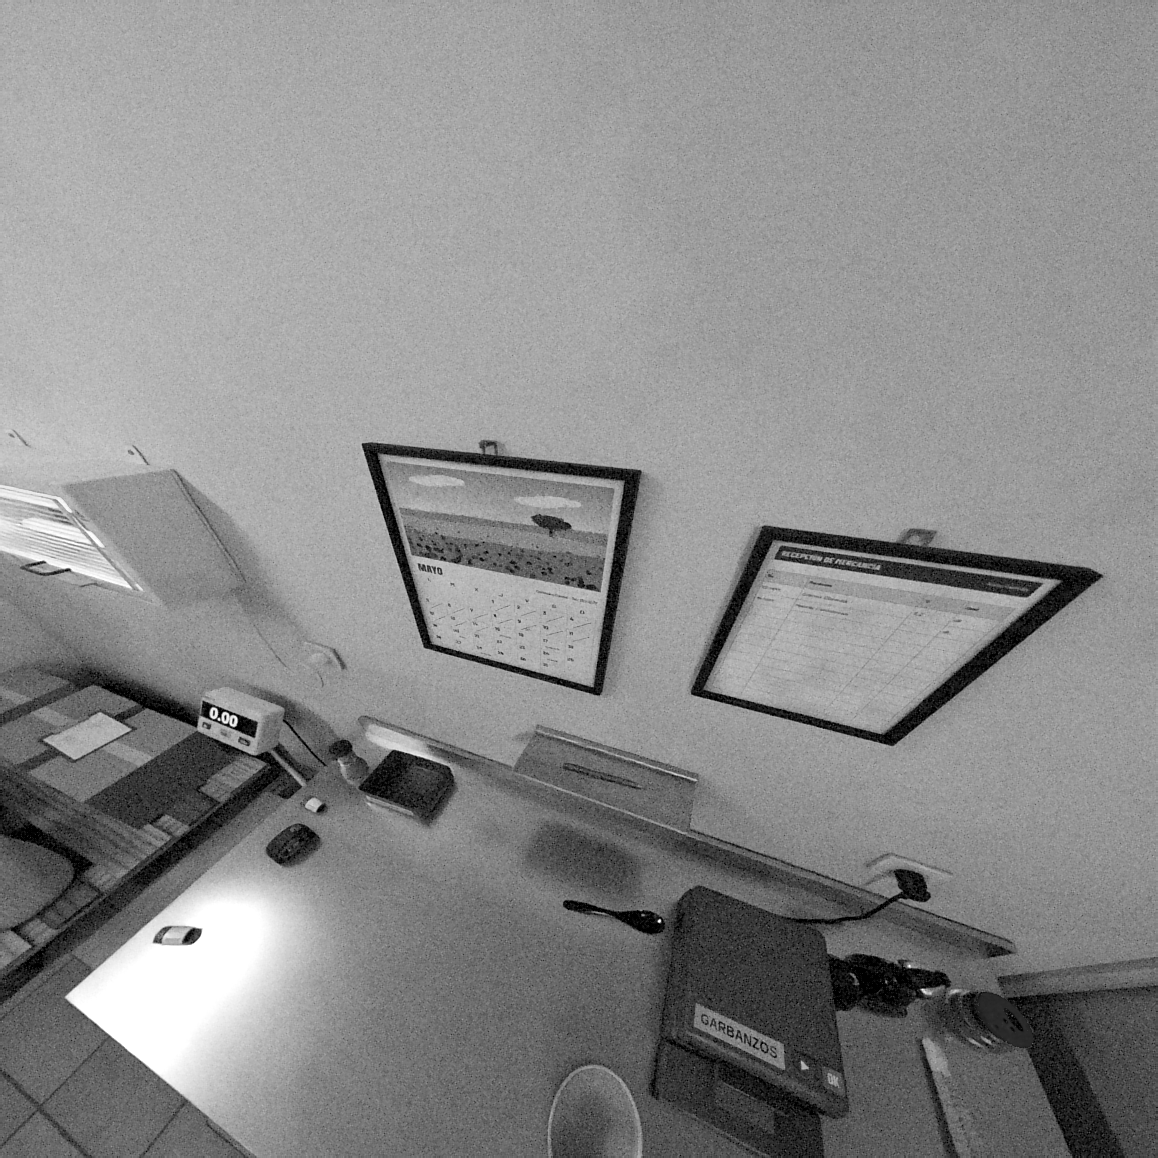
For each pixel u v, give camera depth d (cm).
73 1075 94.7
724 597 42.6
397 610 66.3
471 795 90.5
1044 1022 70.3
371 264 33.8
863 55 19.8
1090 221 20.5
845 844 64.2
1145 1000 59.2
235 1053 55.0
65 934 117.9
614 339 31.1
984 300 23.4
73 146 36.2
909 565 33.3
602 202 26.4
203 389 49.7
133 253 41.0
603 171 25.5
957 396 26.4
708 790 68.2
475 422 39.7
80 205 39.7
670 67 22.0
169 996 59.8
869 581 35.3
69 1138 87.0
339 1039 56.6
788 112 21.6
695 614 45.3
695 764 64.6
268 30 26.8
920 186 21.6
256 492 59.3
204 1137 87.8
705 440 33.4
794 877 73.5
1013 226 21.4
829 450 30.8
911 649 38.1
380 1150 48.6
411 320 35.6
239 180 33.2
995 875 56.1
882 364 26.7
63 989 107.6
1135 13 17.0
